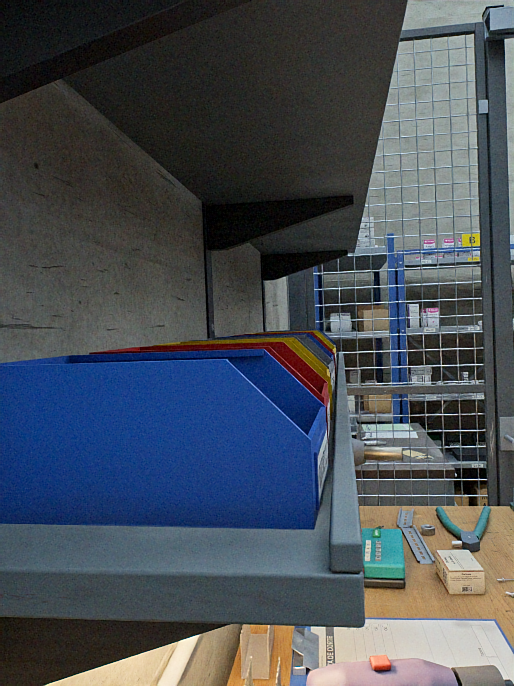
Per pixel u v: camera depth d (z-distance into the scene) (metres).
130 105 0.473
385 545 1.190
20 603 0.226
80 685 0.425
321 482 0.286
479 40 1.739
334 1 0.332
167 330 0.671
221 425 0.260
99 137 0.496
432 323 3.497
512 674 0.815
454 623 0.957
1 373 0.278
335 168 0.691
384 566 1.097
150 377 0.265
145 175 0.612
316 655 0.875
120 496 0.270
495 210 1.736
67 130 0.436
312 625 0.211
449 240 3.432
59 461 0.274
